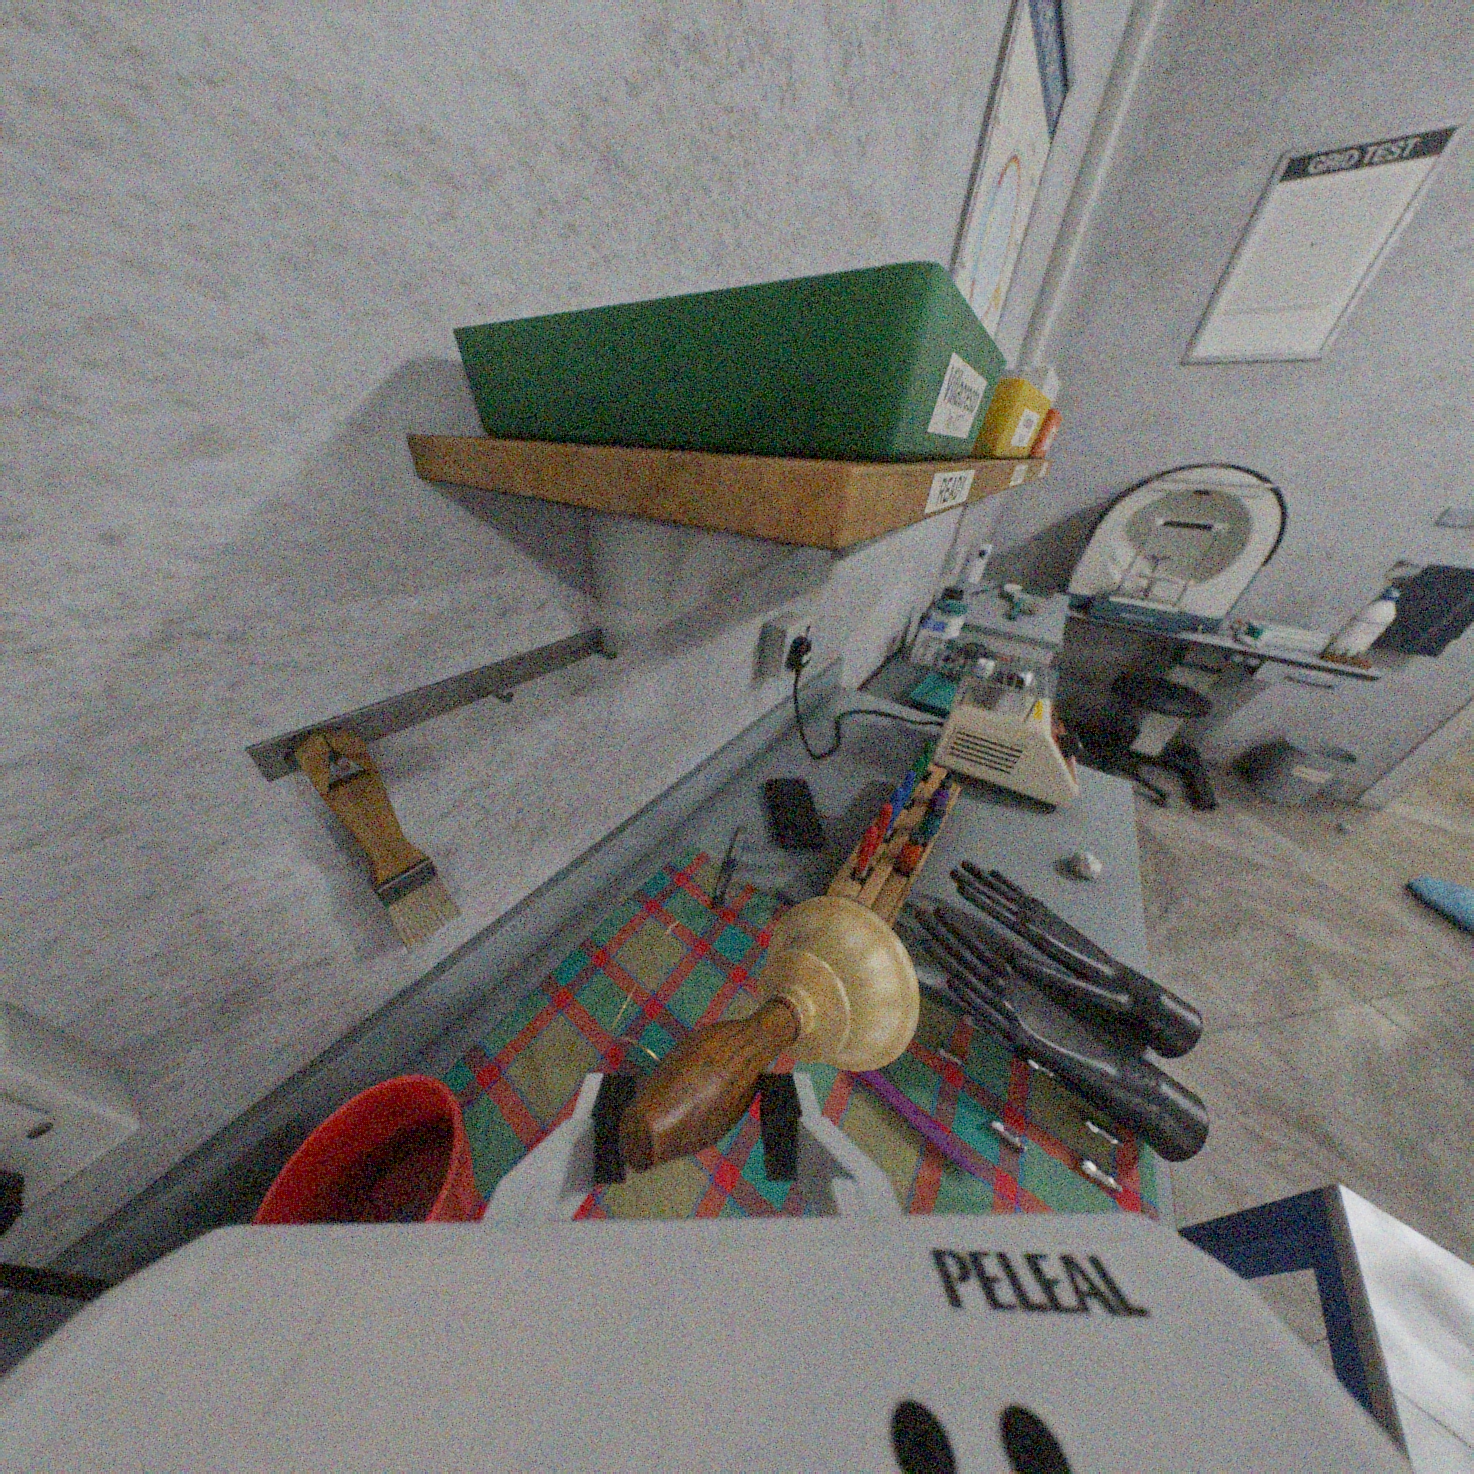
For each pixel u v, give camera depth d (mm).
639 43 269
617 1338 68
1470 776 2343
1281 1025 1261
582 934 499
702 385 168
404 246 220
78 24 143
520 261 260
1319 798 2135
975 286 851
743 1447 58
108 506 179
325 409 218
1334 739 2076
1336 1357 287
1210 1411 62
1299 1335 812
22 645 175
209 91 165
